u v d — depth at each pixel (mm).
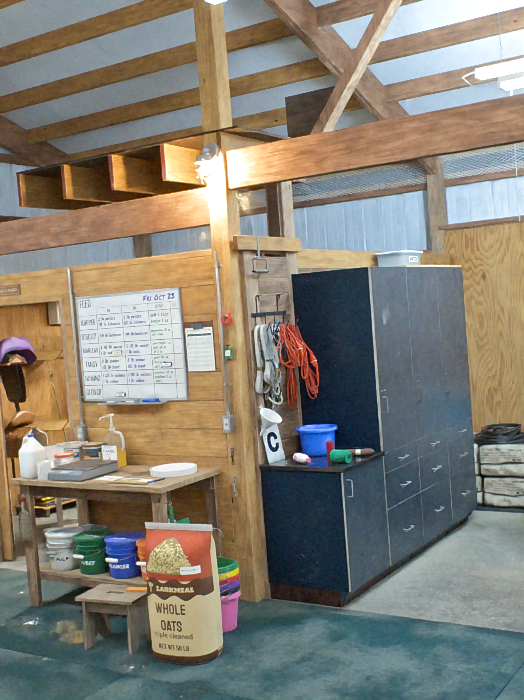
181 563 4687
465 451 7114
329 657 4687
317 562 5501
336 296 5927
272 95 8050
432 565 6163
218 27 5552
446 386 6823
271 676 4500
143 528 6125
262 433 5670
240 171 5508
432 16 6673
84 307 6241
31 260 9403
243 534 5675
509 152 8348
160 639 4771
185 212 5760
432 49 6853
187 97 8096
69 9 7048
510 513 7448
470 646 4692
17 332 8971
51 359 8629
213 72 5521
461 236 8562
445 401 6793
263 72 7648
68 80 8081
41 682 4645
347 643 4862
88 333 6240
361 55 5944
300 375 6124
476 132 4698
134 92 8244
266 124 8344
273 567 5680
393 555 5901
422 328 6470
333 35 6925
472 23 6649
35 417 9093
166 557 4715
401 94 7605
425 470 6413
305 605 5536
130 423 6114
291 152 5304
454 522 6851
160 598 4747
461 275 7196
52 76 8105
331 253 6607
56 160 9559
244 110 8373
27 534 5859
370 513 5651
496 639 4760
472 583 5714
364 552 5559
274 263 5926
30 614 5763
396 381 6051
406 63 7327
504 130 4618
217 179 5568
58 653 5039
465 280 8575
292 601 5628
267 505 5667
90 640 5097
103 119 8652
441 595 5529
